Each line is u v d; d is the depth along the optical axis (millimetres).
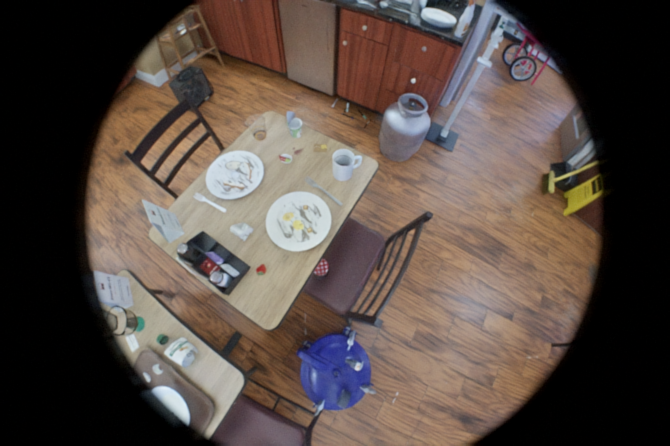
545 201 1852
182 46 2193
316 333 1317
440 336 1346
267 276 728
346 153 867
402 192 1781
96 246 1411
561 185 1890
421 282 1487
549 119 2404
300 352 909
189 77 1791
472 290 1481
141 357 568
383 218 1672
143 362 569
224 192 837
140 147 842
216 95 2150
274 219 799
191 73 1847
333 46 1725
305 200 840
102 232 1464
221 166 892
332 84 2044
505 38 3285
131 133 1895
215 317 1309
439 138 1943
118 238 1460
